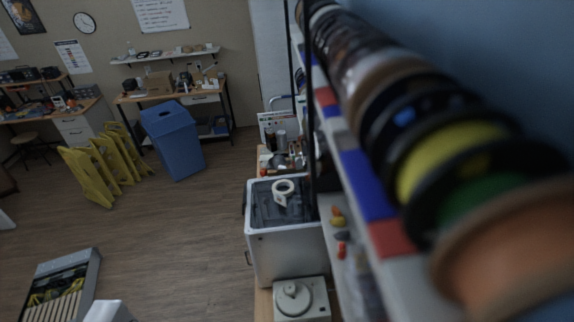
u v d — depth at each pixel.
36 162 4.332
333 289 1.493
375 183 0.538
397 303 0.368
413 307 0.355
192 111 4.453
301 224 1.310
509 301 0.214
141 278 2.573
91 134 3.882
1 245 3.041
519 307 0.213
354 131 0.605
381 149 0.467
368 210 0.489
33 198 3.637
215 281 2.486
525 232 0.246
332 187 1.226
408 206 0.343
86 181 3.174
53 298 2.406
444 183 0.326
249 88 4.309
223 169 3.777
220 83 3.855
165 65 4.020
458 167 0.313
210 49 3.803
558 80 0.418
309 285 1.477
